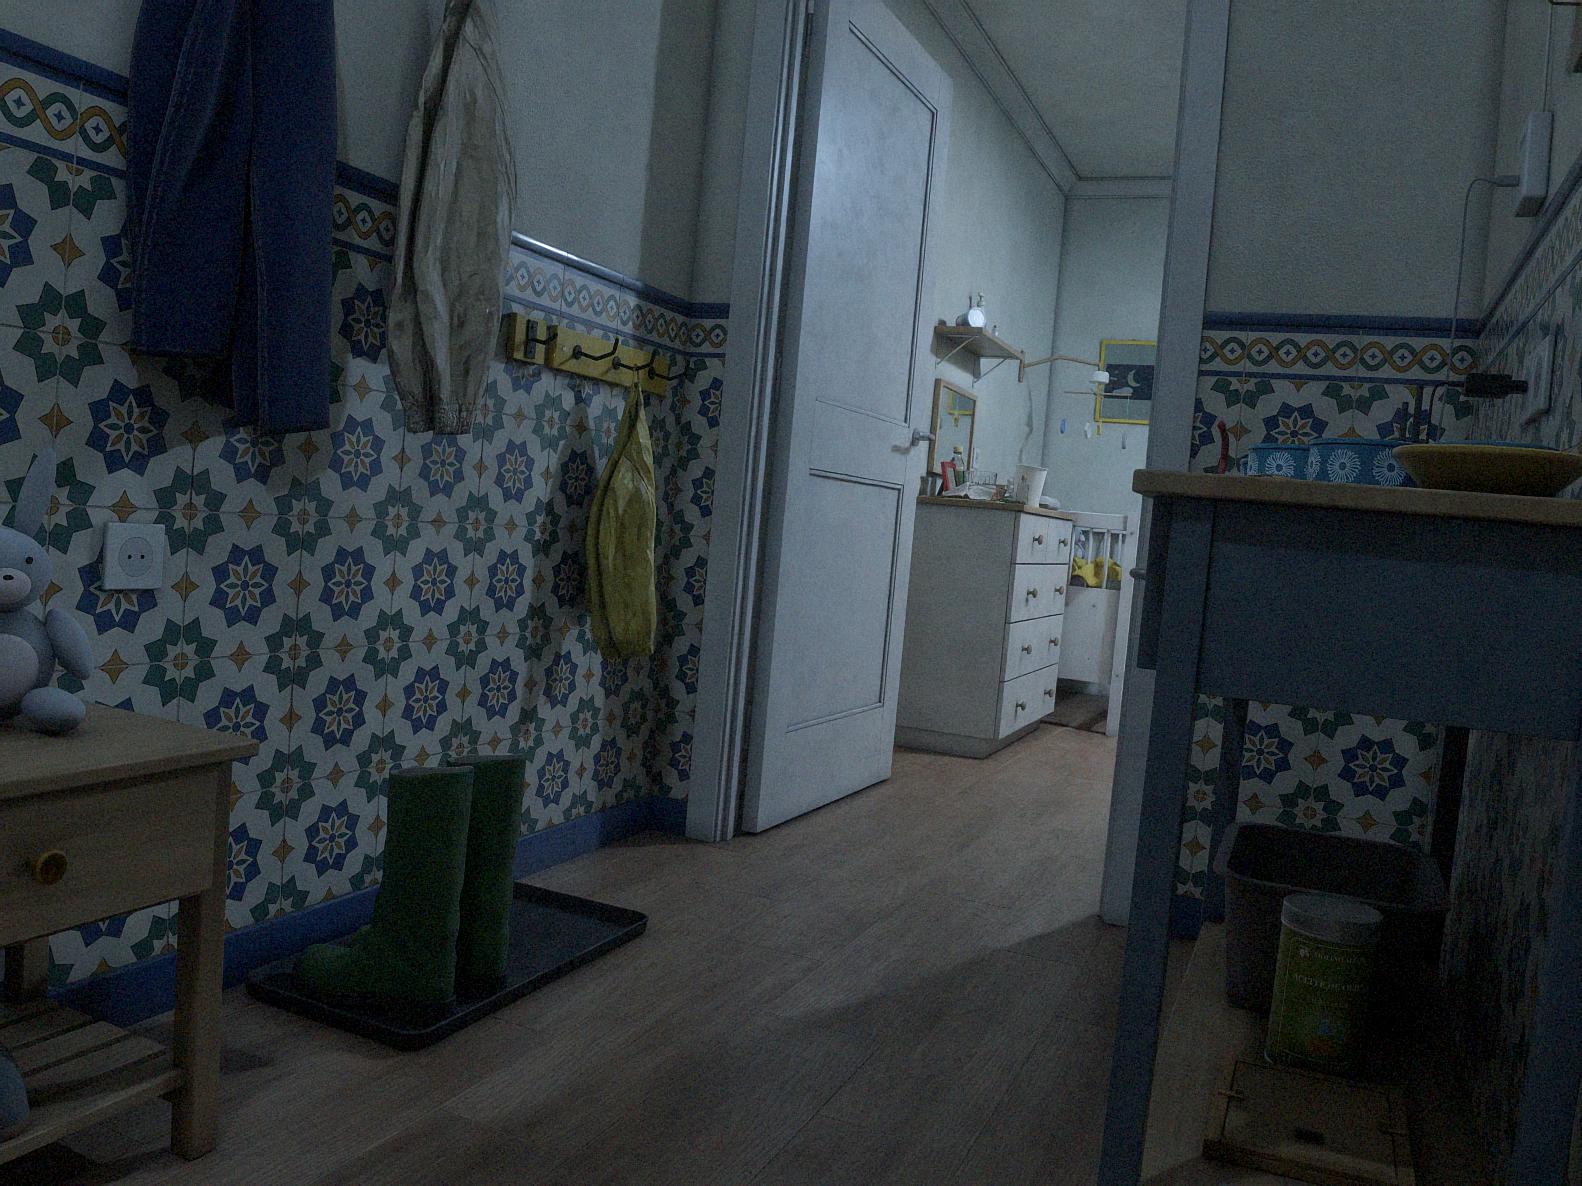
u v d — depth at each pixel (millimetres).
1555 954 807
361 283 1831
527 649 2320
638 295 2551
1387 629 854
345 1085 1472
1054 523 4489
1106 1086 1662
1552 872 1058
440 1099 1463
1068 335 6099
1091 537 4820
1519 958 1155
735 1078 1596
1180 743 906
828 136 2797
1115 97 4850
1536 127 1482
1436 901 1335
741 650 2752
